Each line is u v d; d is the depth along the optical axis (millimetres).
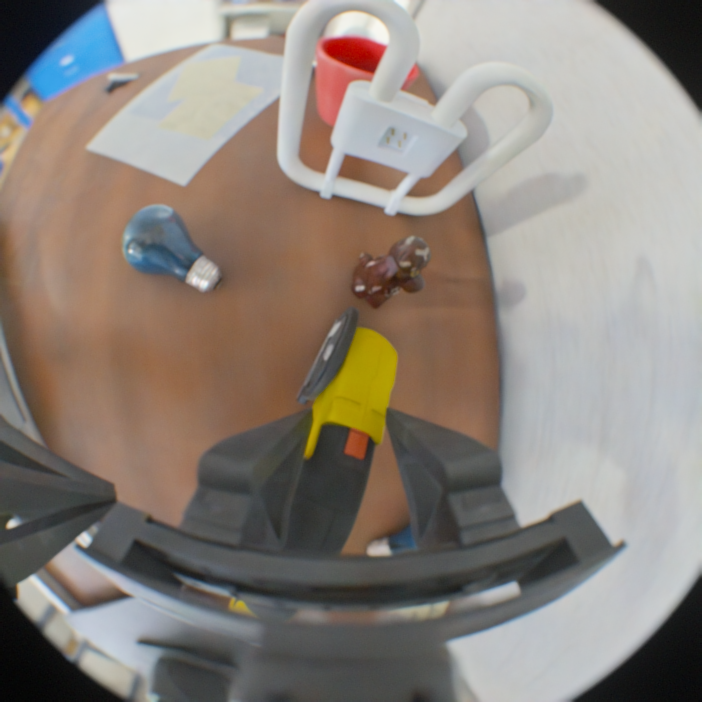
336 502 105
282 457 89
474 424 270
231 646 148
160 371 190
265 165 216
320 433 129
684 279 71
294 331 222
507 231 253
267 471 74
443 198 209
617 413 138
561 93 113
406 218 253
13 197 108
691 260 61
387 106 112
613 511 118
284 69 90
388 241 247
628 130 72
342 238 235
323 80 167
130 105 162
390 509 242
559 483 192
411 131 129
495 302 294
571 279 183
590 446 162
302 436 121
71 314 161
